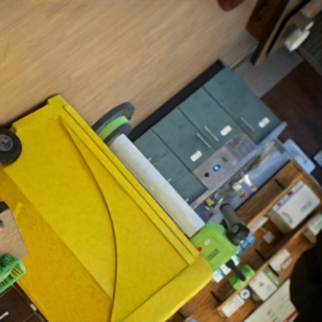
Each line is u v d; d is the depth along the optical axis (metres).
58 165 3.382
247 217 5.875
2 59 2.776
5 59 2.796
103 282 3.129
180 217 4.570
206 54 5.191
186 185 5.306
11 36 2.658
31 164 3.338
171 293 3.166
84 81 3.723
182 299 3.167
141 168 4.653
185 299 3.176
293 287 0.110
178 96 5.556
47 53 3.050
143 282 3.170
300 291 0.107
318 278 0.104
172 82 5.157
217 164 5.345
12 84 3.063
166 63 4.594
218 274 5.547
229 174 5.288
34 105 3.486
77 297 3.395
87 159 3.431
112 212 3.315
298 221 5.585
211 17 4.431
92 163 3.427
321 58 6.303
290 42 2.641
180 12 3.888
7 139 3.335
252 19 2.548
